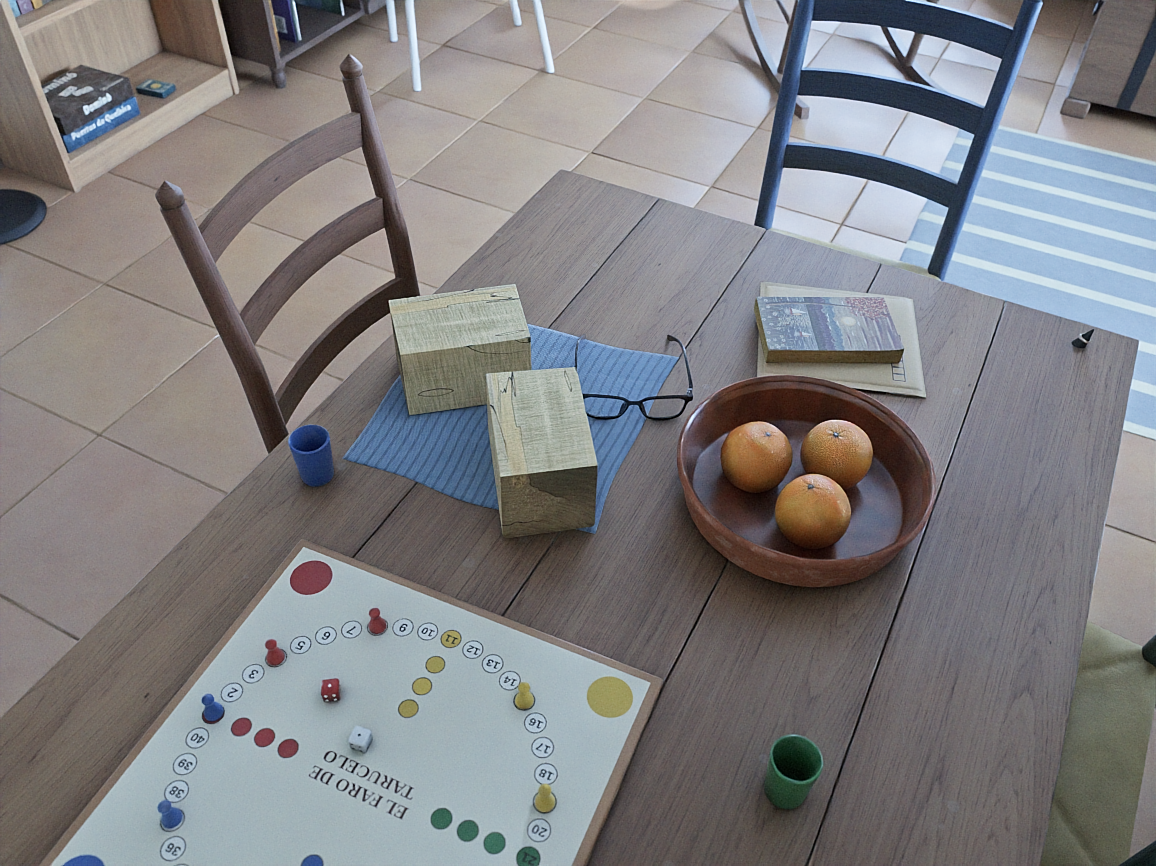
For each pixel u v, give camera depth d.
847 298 1.294
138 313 2.477
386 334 2.438
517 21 3.662
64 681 0.918
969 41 1.678
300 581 0.986
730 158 3.048
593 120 3.196
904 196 2.916
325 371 2.341
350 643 0.937
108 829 0.811
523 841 0.810
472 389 1.157
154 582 0.997
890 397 1.205
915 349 1.261
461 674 0.917
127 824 0.814
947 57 3.562
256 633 0.943
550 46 3.565
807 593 1.002
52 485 2.079
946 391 1.215
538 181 2.937
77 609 1.867
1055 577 1.021
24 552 1.957
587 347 1.258
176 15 3.162
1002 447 1.150
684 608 0.987
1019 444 1.154
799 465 1.113
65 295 2.522
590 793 0.840
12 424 2.201
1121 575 1.966
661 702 0.914
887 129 3.190
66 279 2.568
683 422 1.169
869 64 3.511
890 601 0.997
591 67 3.456
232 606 0.978
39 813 0.831
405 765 0.854
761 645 0.958
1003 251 2.722
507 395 1.052
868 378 1.219
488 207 2.835
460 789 0.840
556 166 2.997
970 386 1.222
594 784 0.845
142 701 0.905
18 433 2.182
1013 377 1.235
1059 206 2.885
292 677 0.911
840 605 0.992
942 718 0.908
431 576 1.008
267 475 1.099
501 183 2.925
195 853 0.799
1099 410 1.196
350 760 0.856
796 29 1.756
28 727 0.885
